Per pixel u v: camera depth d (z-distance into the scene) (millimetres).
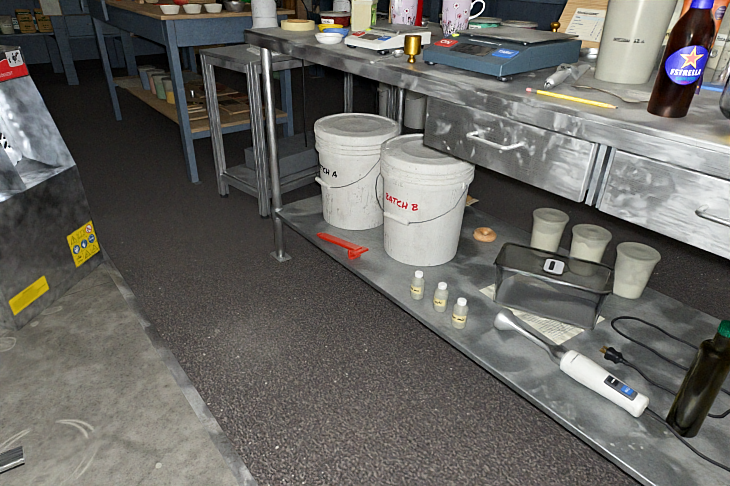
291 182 2483
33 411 1392
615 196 846
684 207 766
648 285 1999
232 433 1339
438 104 1100
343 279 1990
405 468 1258
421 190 1505
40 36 5032
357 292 1914
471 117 1038
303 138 2736
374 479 1230
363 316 1787
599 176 879
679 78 783
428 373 1547
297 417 1390
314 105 4315
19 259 1651
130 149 3250
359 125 1806
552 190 938
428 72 1110
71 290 1888
